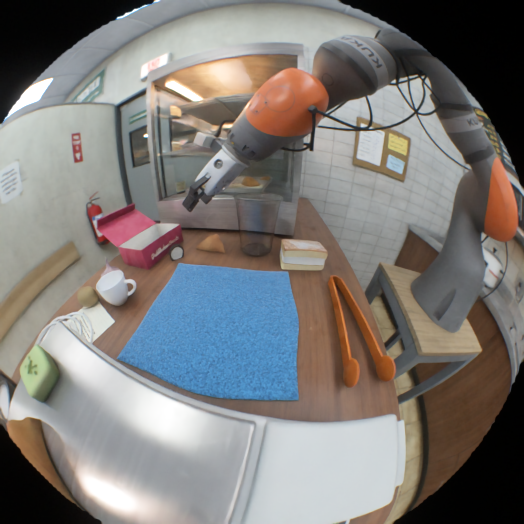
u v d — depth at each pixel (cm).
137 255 34.6
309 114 16.9
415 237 94.0
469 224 14.6
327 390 16.0
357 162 86.5
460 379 26.5
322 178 102.9
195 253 42.8
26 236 44.7
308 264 36.0
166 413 6.4
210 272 35.2
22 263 43.9
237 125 21.4
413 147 60.4
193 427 6.0
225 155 25.6
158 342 21.1
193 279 33.4
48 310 68.9
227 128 65.2
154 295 29.6
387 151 72.3
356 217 113.2
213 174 28.0
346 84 12.2
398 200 92.0
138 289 30.8
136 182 135.0
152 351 19.7
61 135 42.2
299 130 20.4
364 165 86.0
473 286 14.6
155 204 148.7
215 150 28.0
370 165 84.3
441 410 28.8
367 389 14.9
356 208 108.9
